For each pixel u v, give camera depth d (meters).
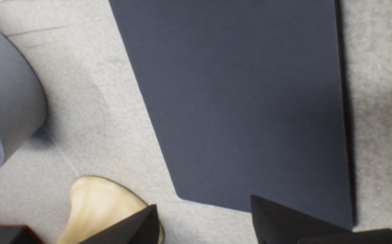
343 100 0.265
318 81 0.262
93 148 0.405
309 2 0.237
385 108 0.264
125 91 0.345
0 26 0.361
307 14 0.241
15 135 0.374
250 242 0.390
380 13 0.234
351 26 0.244
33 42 0.356
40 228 0.542
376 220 0.316
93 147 0.404
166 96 0.311
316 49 0.251
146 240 0.174
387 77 0.252
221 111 0.301
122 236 0.159
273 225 0.157
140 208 0.418
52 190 0.478
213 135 0.316
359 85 0.262
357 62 0.254
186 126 0.321
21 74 0.368
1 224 0.582
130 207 0.417
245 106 0.292
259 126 0.297
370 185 0.301
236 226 0.385
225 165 0.329
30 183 0.489
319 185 0.307
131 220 0.174
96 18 0.315
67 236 0.413
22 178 0.490
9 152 0.379
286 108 0.281
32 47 0.360
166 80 0.303
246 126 0.301
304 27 0.246
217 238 0.406
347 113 0.276
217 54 0.276
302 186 0.314
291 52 0.258
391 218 0.310
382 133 0.274
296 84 0.268
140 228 0.168
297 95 0.273
